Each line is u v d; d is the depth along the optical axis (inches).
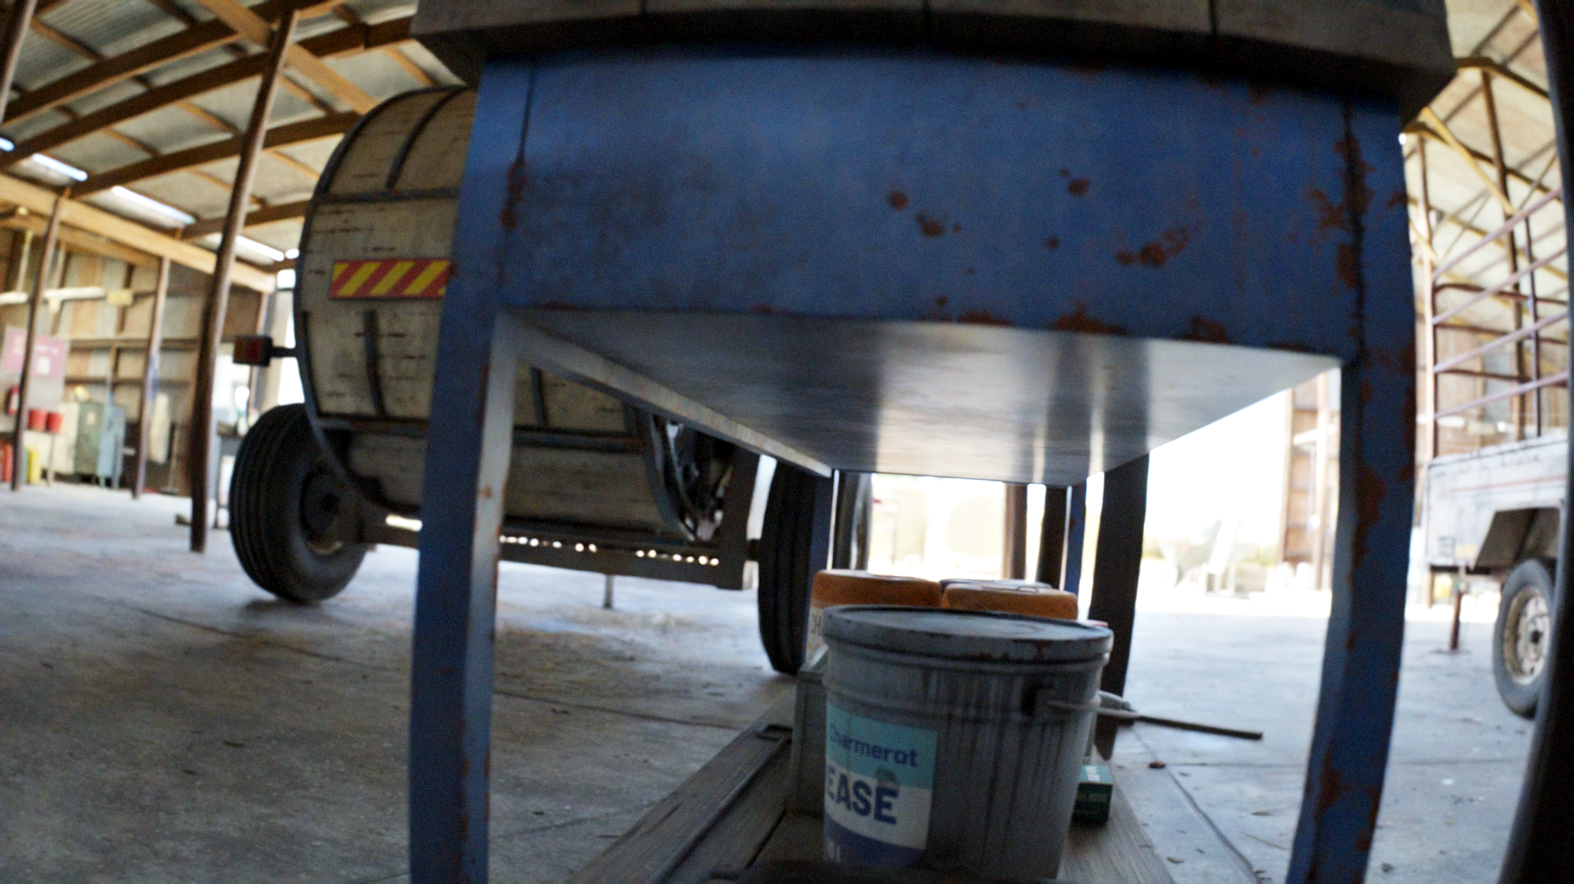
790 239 21.27
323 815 53.77
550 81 22.67
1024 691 30.04
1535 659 103.93
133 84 247.64
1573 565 17.12
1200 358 21.86
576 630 158.39
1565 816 15.76
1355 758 18.19
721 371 31.54
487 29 21.61
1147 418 33.47
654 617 189.44
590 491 125.04
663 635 163.31
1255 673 156.36
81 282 494.89
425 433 119.70
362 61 261.06
